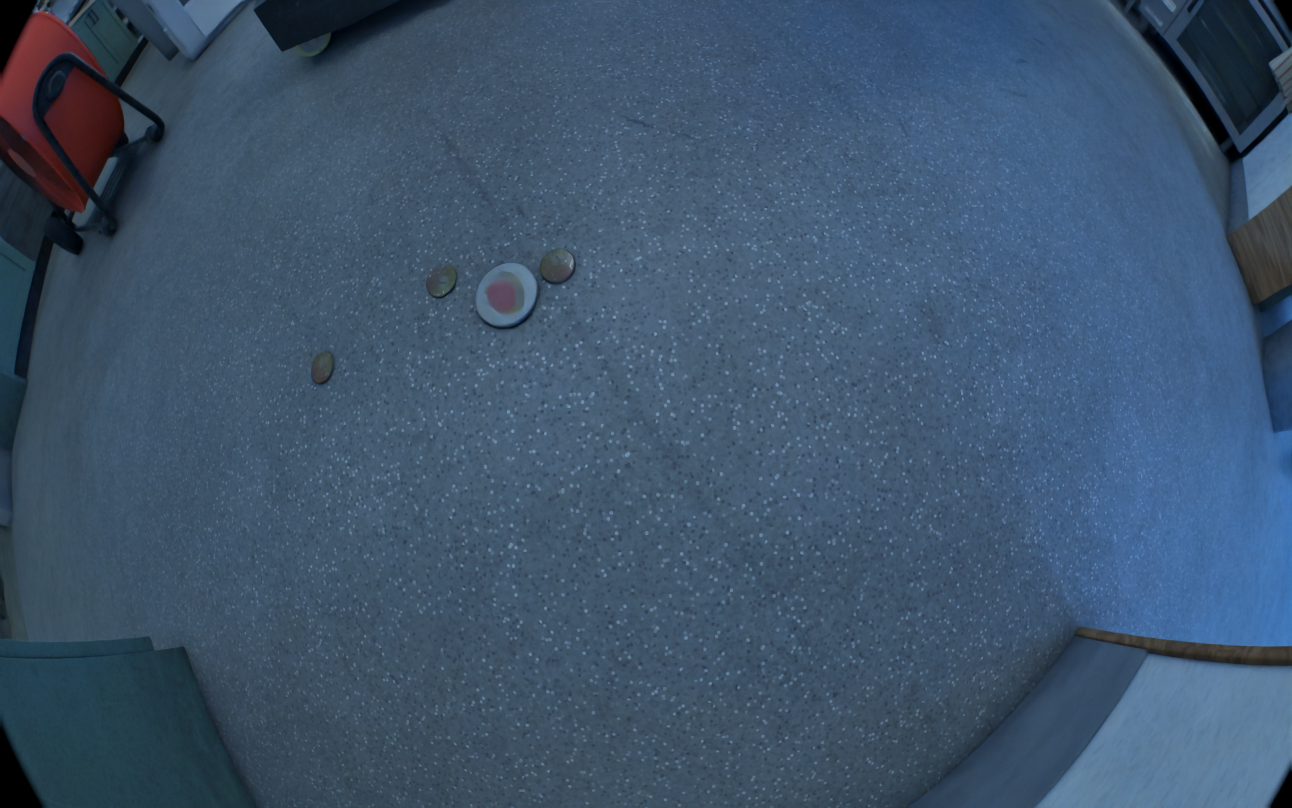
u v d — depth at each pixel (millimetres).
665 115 411
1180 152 480
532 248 379
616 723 295
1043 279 372
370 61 464
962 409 343
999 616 301
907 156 403
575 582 319
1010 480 328
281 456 341
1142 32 690
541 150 404
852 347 356
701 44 440
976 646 297
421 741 287
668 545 325
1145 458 324
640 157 399
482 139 411
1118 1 787
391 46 468
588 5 465
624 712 297
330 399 352
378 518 329
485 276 367
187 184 447
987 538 317
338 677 297
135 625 284
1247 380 340
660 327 361
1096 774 139
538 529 328
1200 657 115
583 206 387
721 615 313
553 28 454
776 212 384
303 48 446
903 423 341
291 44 411
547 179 395
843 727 288
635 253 376
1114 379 346
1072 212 396
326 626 307
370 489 335
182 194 443
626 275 371
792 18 457
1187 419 331
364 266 381
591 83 425
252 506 330
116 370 372
